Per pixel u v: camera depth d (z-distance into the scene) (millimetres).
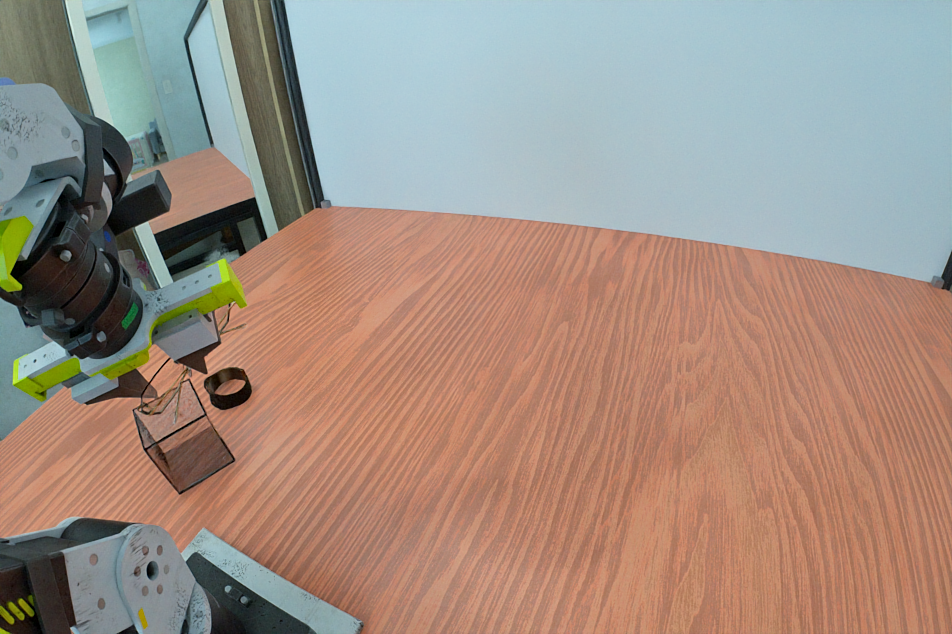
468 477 422
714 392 474
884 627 222
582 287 684
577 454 431
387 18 778
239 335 660
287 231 999
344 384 549
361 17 795
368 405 516
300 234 973
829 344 510
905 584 243
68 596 143
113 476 434
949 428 353
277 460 454
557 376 528
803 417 421
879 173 563
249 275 831
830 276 646
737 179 692
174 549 233
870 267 648
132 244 1555
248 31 950
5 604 108
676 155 718
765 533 324
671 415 456
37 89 151
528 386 519
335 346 616
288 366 587
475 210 952
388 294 718
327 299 724
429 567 346
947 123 457
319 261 846
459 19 732
